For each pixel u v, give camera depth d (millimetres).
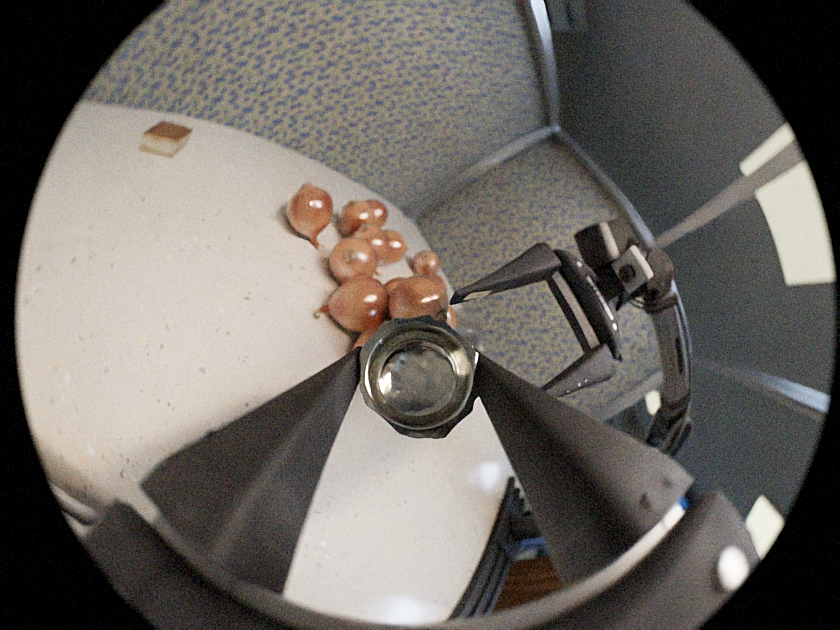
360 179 610
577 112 915
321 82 235
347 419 233
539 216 691
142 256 69
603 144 963
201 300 138
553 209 663
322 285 306
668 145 343
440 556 188
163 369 80
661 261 159
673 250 857
